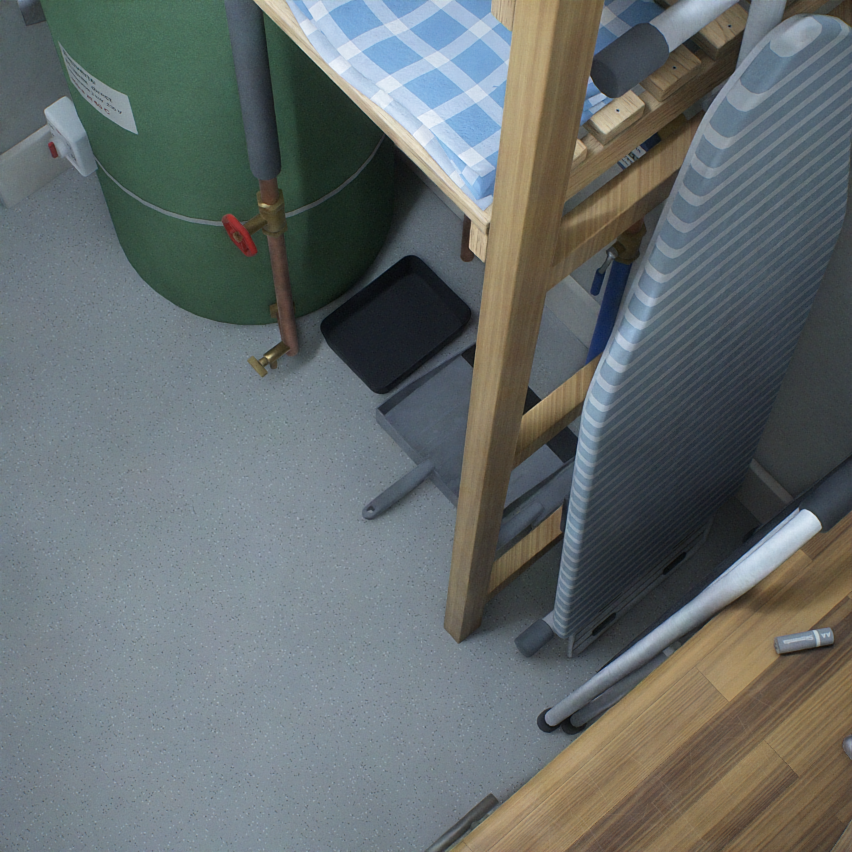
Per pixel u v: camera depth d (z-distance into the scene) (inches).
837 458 80.38
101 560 90.43
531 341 53.98
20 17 87.11
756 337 64.36
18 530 91.06
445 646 88.77
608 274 88.31
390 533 91.27
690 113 70.80
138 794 85.43
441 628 89.16
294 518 91.55
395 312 96.55
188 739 86.59
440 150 47.76
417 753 86.47
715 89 47.92
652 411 61.56
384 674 88.12
